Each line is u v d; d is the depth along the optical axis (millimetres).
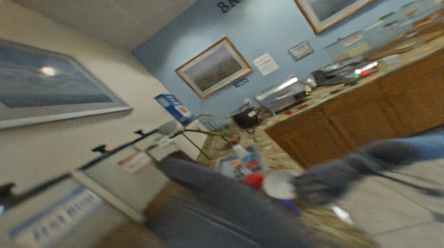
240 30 1510
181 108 909
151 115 1053
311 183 306
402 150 260
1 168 340
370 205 932
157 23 1454
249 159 807
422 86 1015
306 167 1319
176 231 56
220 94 1761
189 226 54
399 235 751
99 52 1108
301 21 1440
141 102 1072
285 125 1196
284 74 1623
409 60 977
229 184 69
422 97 1039
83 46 991
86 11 991
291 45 1519
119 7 1091
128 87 1078
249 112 1330
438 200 796
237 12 1457
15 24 670
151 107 1139
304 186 312
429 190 234
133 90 1105
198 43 1585
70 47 870
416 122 1103
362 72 1096
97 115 670
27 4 795
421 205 812
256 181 566
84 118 606
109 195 477
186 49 1616
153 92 1386
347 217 343
